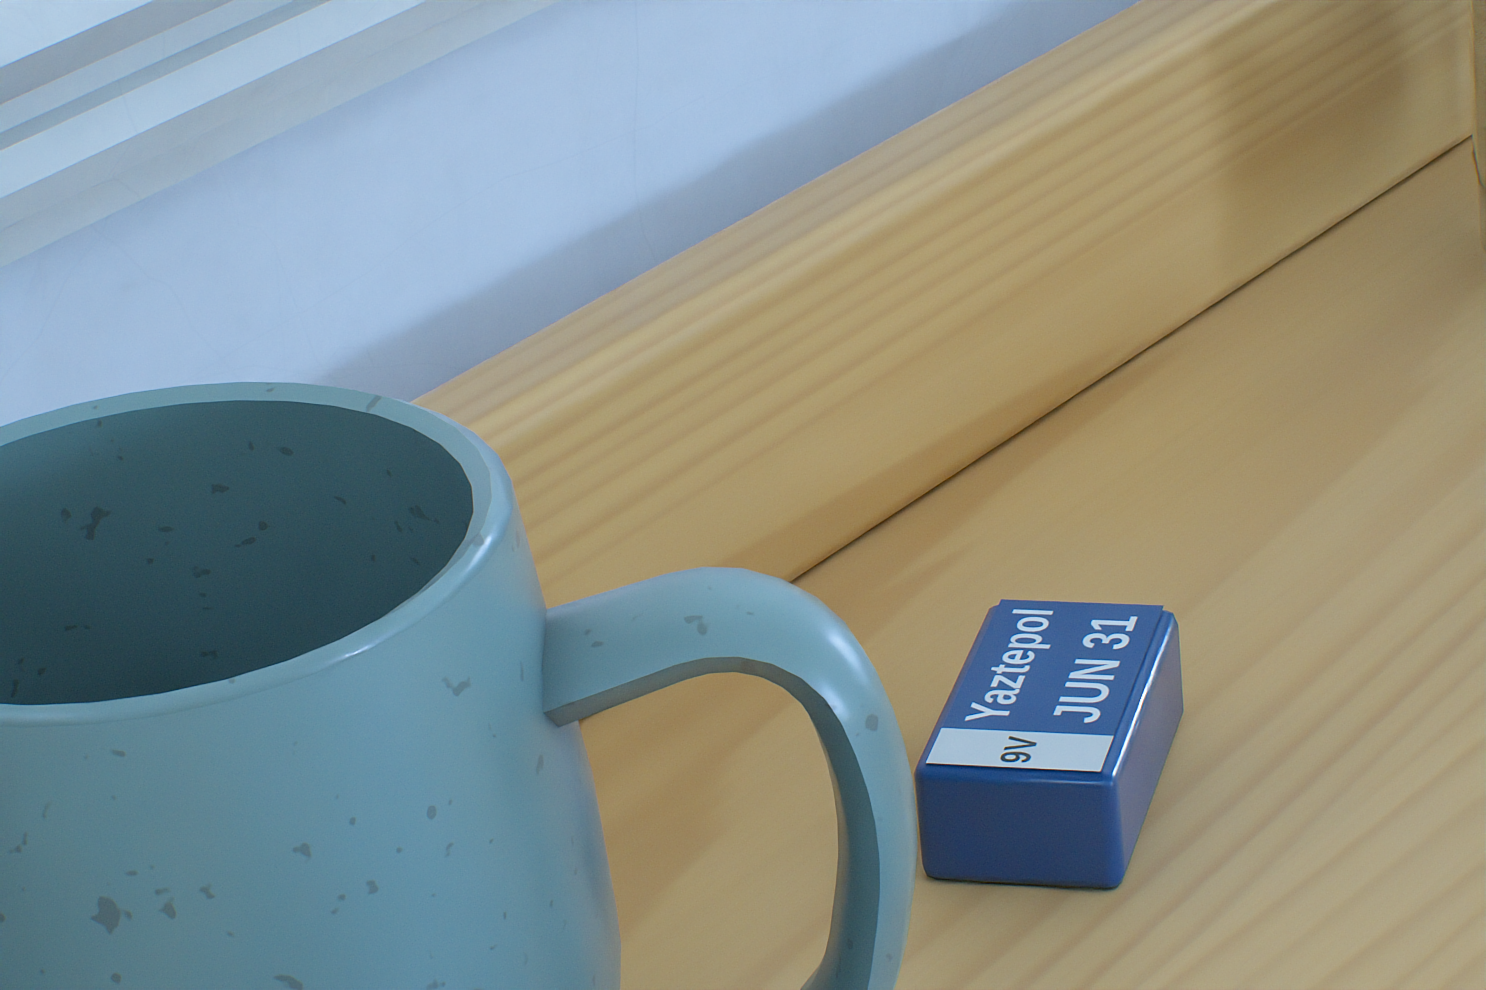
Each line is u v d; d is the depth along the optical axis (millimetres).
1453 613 549
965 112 602
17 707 364
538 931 391
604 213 584
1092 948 483
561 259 579
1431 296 646
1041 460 606
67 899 368
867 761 398
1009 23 653
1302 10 650
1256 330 641
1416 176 693
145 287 517
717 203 604
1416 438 600
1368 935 479
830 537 579
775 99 610
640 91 585
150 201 514
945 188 584
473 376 532
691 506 553
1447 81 692
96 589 434
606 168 583
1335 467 594
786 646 393
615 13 577
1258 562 569
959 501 596
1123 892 494
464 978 383
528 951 390
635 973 489
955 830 495
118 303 514
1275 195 655
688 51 591
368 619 435
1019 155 596
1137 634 517
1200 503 588
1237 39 636
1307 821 504
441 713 377
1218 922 485
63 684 437
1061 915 490
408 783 375
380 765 372
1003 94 607
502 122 563
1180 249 636
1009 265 600
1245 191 648
